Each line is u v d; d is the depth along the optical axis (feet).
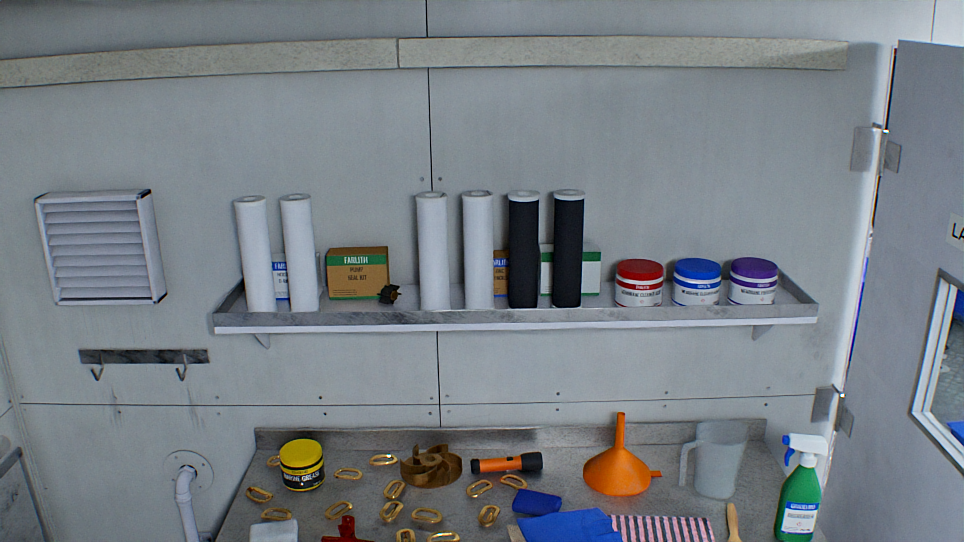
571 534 5.072
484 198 4.918
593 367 6.059
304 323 5.049
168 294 5.824
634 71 5.252
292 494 5.671
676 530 5.176
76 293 5.638
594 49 5.068
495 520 5.295
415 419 6.219
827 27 5.134
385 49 5.063
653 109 5.346
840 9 5.088
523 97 5.316
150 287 5.589
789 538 4.992
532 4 5.093
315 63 5.091
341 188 5.539
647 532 5.168
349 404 6.167
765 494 5.542
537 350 6.004
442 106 5.335
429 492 5.692
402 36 5.164
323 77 5.258
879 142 5.423
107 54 5.045
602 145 5.437
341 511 5.382
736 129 5.395
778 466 5.881
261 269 5.070
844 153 5.454
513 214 4.967
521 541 4.999
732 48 5.061
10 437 6.072
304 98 5.308
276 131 5.388
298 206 4.934
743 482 5.700
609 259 5.741
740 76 5.261
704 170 5.502
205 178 5.504
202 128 5.374
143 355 5.987
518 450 6.222
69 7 5.054
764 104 5.330
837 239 5.691
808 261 5.753
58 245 5.542
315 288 5.193
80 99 5.285
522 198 4.890
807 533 4.956
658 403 6.179
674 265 5.760
